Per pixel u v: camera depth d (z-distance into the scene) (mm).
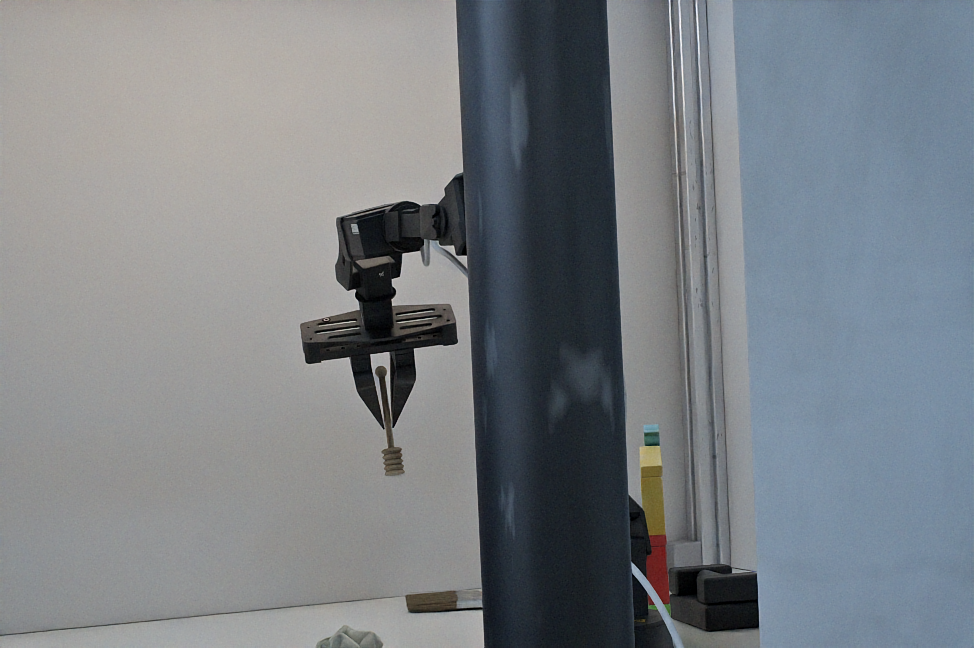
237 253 2472
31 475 2373
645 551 1613
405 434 2552
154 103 2435
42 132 2383
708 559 2670
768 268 1324
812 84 1271
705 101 2677
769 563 1337
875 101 1214
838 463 1263
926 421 1184
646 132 2688
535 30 244
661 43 2699
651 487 2007
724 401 2682
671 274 2700
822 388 1275
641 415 2680
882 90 1208
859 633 1251
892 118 1200
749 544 2640
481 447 250
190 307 2449
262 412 2481
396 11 2555
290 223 2498
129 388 2419
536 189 244
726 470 2682
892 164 1202
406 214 1876
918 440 1191
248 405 2475
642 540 1612
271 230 2489
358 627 2303
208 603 2452
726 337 2671
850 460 1252
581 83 246
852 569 1255
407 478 2553
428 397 2565
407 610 2421
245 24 2479
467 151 250
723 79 2650
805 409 1293
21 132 2373
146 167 2430
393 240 1902
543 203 244
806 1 1273
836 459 1265
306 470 2502
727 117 2646
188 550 2444
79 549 2393
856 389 1243
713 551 2683
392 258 2062
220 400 2461
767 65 1315
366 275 2032
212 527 2455
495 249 246
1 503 2359
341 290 2522
